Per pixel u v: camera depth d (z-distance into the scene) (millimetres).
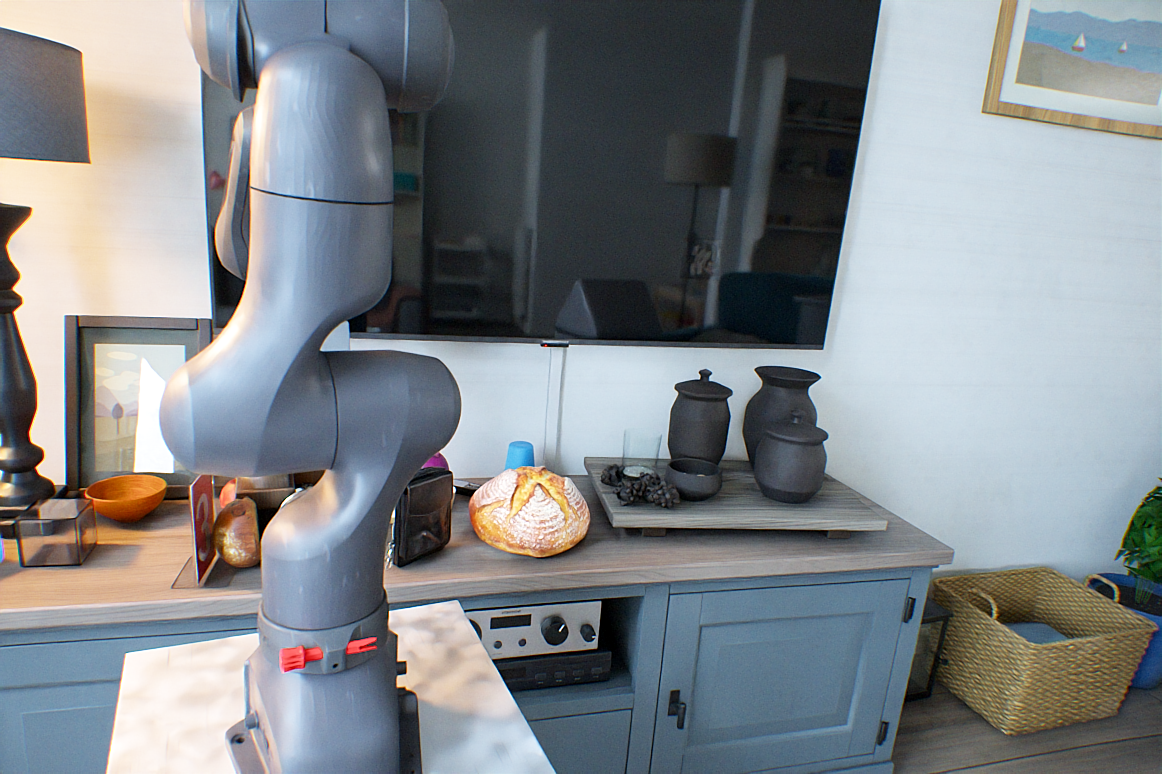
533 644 1290
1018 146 1750
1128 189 1872
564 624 1272
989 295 1844
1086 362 1989
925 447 1920
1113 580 2145
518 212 1419
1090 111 1766
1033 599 2092
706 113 1465
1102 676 1794
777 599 1354
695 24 1413
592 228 1466
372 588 714
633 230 1489
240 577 1110
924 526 1991
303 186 566
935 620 1823
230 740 726
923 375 1856
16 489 1187
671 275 1538
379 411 659
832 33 1490
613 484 1425
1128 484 2162
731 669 1371
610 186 1453
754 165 1521
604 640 1364
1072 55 1711
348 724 666
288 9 589
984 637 1805
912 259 1756
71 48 1061
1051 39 1685
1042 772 1652
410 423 676
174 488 1355
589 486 1572
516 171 1397
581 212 1451
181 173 1307
